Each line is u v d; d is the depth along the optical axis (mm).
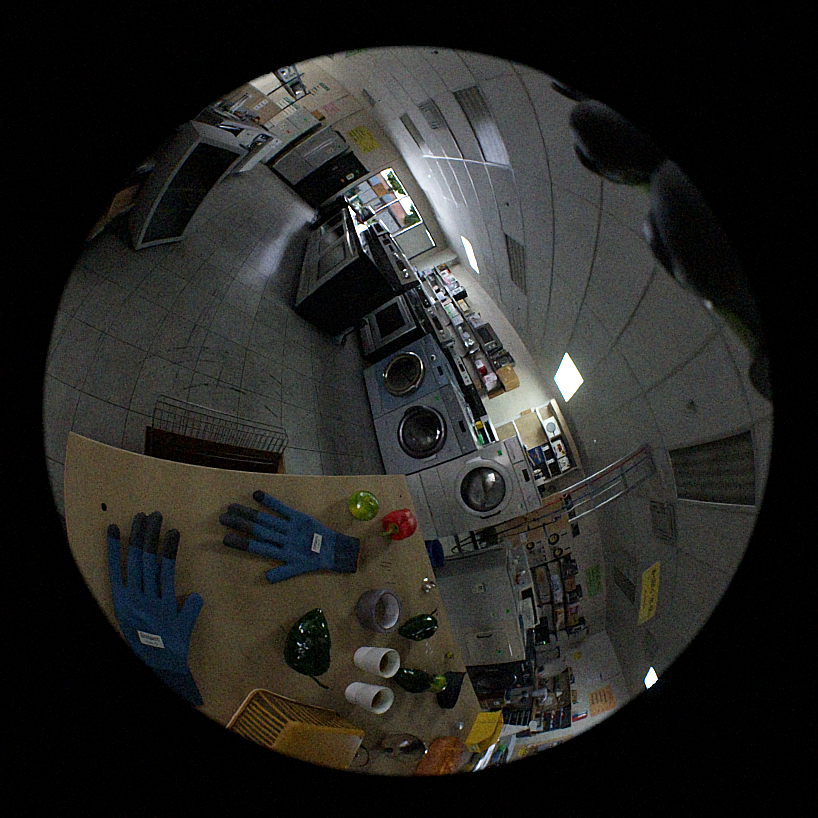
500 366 4646
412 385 2216
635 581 1190
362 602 281
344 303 1913
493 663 1017
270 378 1303
